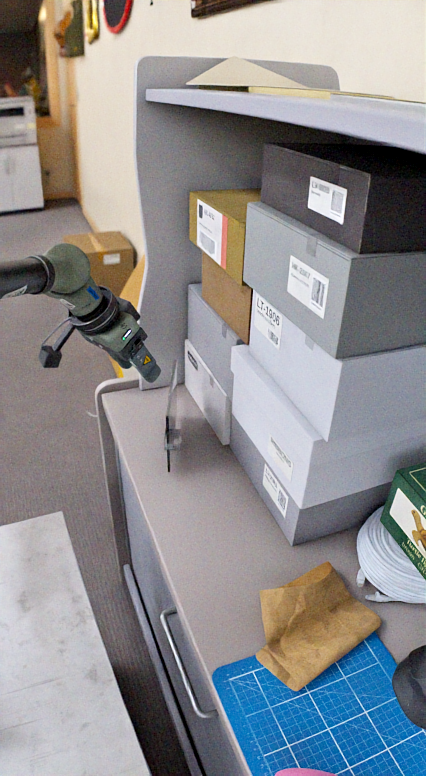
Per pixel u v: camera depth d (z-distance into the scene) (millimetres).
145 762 533
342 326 507
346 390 553
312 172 522
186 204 907
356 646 597
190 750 969
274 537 757
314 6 962
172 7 1739
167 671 1215
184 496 828
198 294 944
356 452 632
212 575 697
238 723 516
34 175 4874
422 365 577
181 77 782
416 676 523
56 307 3066
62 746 544
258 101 440
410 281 508
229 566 711
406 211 468
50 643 666
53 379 2376
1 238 4329
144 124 805
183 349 1070
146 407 1038
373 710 524
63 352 2595
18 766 517
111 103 3033
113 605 1380
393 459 680
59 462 1887
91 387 2325
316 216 533
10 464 1867
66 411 2163
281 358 665
